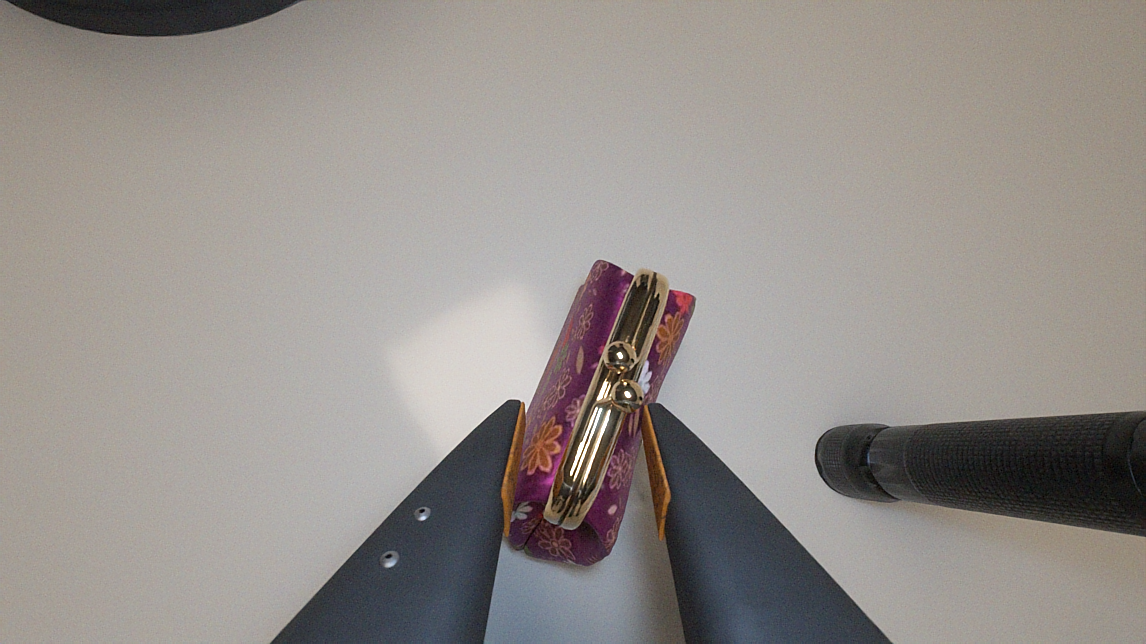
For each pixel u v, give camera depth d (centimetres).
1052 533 21.5
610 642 18.9
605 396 12.0
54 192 22.0
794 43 28.0
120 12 23.4
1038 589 20.8
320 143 23.8
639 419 13.7
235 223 22.3
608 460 11.8
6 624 17.6
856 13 29.0
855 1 29.2
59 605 17.8
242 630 18.1
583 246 23.4
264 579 18.6
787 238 24.5
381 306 21.8
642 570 19.7
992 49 29.1
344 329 21.4
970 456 13.9
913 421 22.4
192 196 22.5
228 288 21.5
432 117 24.7
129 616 17.9
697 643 7.8
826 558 20.4
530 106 25.4
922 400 22.7
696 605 8.1
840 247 24.6
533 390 21.3
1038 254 25.4
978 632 20.1
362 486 19.7
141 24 23.9
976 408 22.8
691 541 9.0
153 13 23.6
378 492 19.7
